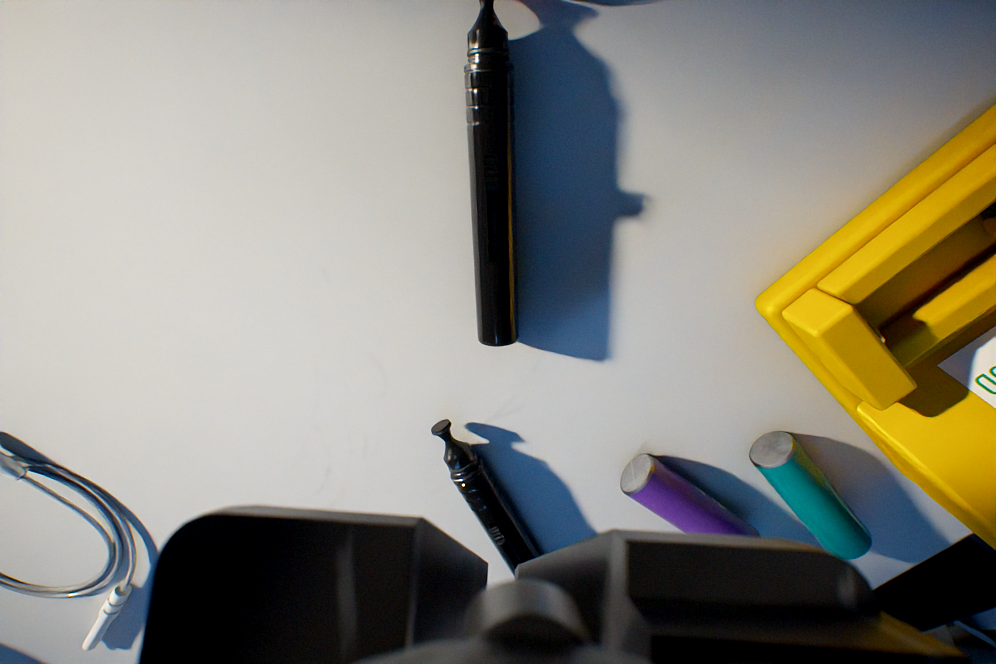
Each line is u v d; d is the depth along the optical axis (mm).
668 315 186
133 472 214
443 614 75
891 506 219
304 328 189
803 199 170
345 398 200
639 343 190
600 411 201
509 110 149
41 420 204
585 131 162
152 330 189
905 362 164
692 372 195
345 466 212
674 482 198
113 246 177
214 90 158
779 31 151
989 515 155
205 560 56
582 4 149
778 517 222
